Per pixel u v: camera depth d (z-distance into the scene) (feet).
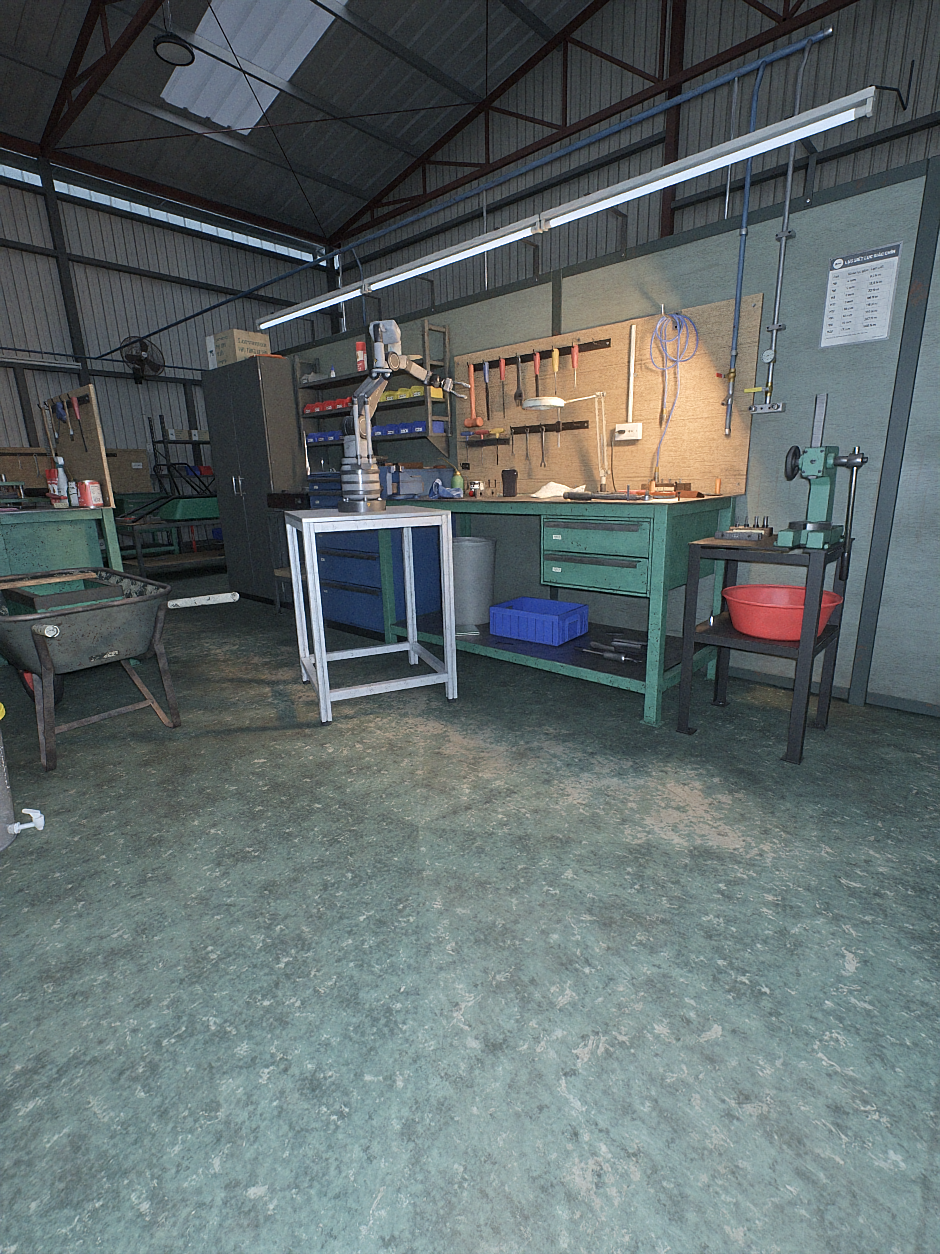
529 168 9.736
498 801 5.961
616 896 4.594
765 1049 3.369
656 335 8.772
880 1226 2.589
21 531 9.466
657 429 9.048
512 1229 2.605
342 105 22.666
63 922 4.492
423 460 12.640
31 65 18.680
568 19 20.766
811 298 7.490
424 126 24.471
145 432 25.953
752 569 8.625
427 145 25.607
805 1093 3.132
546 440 10.402
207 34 18.953
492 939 4.205
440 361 11.725
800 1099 3.103
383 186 27.979
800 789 6.037
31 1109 3.164
